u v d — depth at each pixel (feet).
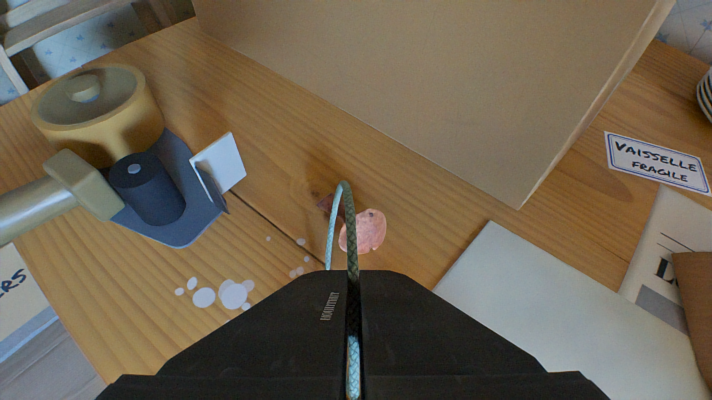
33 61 2.691
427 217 0.937
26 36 2.069
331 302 0.328
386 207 0.949
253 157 1.029
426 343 0.259
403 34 0.822
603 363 0.728
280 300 0.332
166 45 1.362
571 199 0.998
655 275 0.865
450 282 0.826
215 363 0.229
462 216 0.944
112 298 0.764
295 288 0.362
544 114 0.728
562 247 0.903
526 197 0.910
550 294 0.819
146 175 0.751
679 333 0.770
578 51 0.603
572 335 0.763
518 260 0.868
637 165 1.093
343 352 0.245
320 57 1.064
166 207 0.825
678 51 1.601
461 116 0.874
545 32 0.619
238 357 0.237
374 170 1.024
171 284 0.793
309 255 0.857
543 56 0.651
